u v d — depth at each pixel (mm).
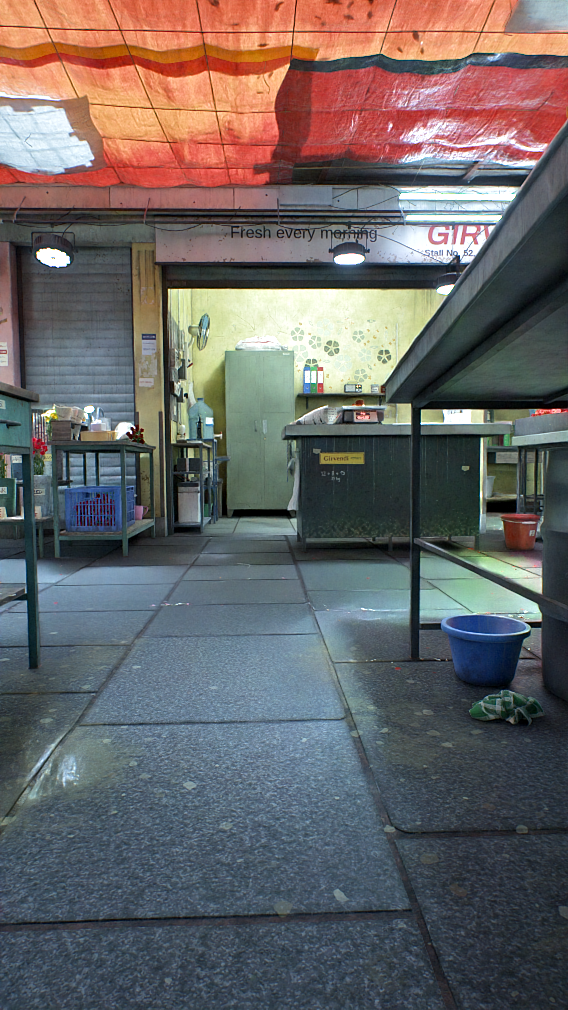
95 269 5309
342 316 7613
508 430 4205
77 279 5310
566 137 685
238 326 7577
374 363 7665
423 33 3040
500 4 2881
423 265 5211
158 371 5224
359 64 3211
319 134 3869
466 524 4306
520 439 4905
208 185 4733
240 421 7185
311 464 4241
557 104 3600
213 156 4205
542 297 998
